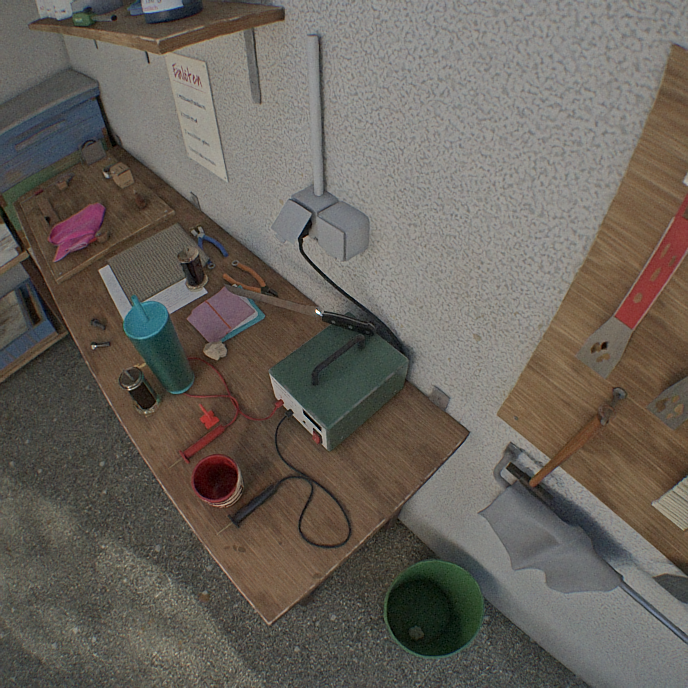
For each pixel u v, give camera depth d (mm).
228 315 951
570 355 490
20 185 1343
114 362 890
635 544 582
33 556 1358
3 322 1891
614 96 292
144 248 1113
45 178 1409
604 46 270
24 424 1714
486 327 604
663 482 461
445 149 475
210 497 704
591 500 621
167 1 462
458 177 486
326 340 792
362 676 1179
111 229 1151
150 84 982
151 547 1429
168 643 1222
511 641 1224
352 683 1165
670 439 423
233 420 803
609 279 392
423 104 456
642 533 538
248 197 937
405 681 1165
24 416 1739
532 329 536
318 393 726
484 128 418
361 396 722
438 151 484
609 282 394
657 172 292
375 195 620
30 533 1414
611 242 368
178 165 1157
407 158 529
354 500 719
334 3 443
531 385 576
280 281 1030
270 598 618
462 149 457
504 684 1133
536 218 437
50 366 1913
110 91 1266
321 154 636
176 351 752
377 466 756
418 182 540
